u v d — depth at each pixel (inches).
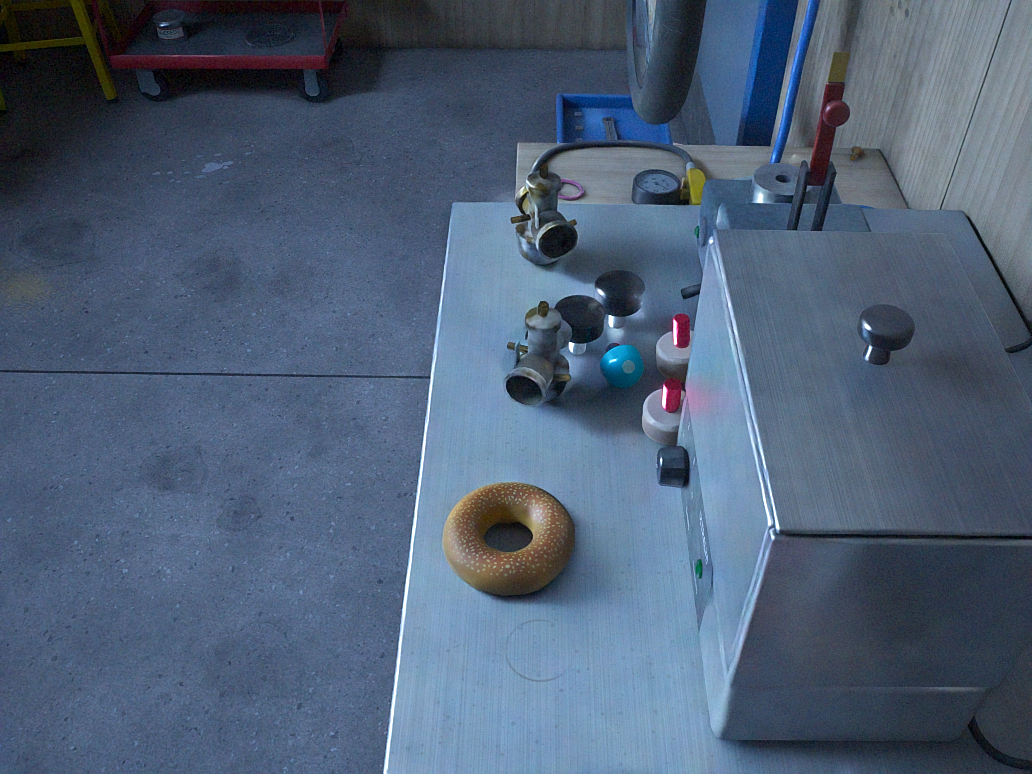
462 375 36.65
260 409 85.13
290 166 113.93
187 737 63.34
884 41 56.08
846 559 20.19
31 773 61.42
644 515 31.89
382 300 96.07
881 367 23.13
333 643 68.50
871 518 19.85
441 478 33.00
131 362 89.42
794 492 20.34
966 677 23.39
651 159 55.36
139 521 76.16
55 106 124.51
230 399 86.01
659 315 39.24
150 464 80.45
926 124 49.93
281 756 62.48
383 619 69.94
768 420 21.85
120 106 124.45
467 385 36.27
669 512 31.99
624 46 136.07
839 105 31.46
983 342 23.81
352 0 132.16
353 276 98.82
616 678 27.65
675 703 27.09
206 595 71.29
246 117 122.32
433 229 104.81
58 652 67.74
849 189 53.26
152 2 130.82
